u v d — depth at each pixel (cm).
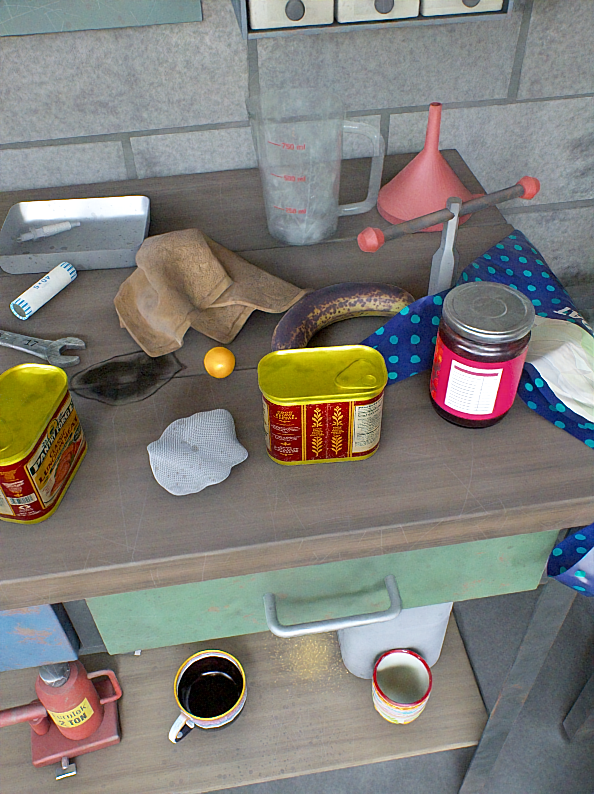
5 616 59.7
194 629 65.9
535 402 65.0
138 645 66.3
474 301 58.3
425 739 105.0
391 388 67.4
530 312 56.9
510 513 57.4
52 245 86.1
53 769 103.4
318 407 56.0
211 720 101.0
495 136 104.5
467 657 113.8
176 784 101.5
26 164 96.8
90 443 63.3
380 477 59.8
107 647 65.7
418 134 102.5
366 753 103.9
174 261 73.3
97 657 115.3
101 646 67.8
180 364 70.5
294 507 57.8
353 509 57.5
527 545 64.5
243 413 65.5
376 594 66.5
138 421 65.1
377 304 73.1
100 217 89.8
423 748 104.2
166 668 113.7
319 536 55.8
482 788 118.2
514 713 96.6
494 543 63.4
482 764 109.5
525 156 107.5
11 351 72.6
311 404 55.7
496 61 96.9
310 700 109.5
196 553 55.0
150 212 91.6
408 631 102.0
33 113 92.4
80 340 72.5
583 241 120.1
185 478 57.6
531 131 104.8
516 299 58.3
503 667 134.8
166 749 105.0
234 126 97.8
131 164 99.3
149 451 58.8
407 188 86.6
